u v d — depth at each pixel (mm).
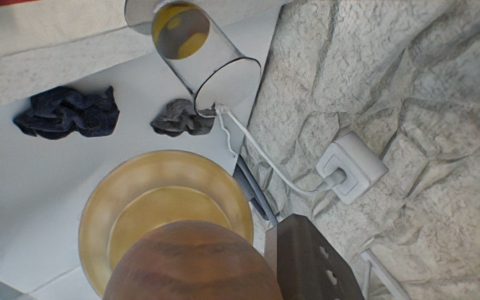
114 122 479
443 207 521
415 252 611
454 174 481
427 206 544
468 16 381
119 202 154
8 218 561
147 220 125
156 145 653
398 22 449
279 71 693
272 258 66
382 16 463
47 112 418
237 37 548
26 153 475
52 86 350
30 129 427
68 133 455
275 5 457
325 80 601
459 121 442
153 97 541
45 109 415
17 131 437
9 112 408
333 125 636
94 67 362
